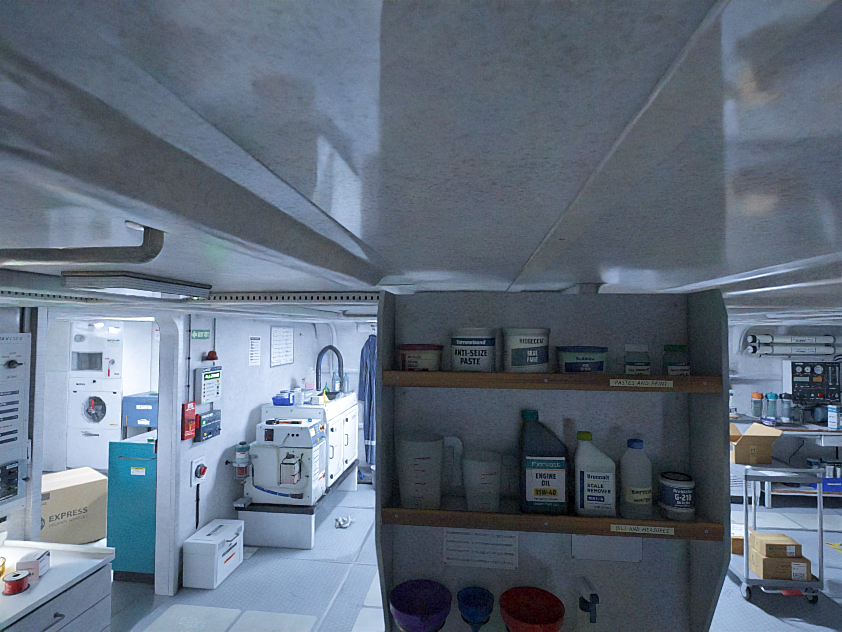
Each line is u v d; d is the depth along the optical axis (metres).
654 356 1.105
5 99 0.196
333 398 4.500
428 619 0.981
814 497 4.885
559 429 1.124
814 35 0.185
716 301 0.964
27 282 0.986
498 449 1.139
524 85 0.227
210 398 3.416
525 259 0.783
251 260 0.815
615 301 1.120
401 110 0.254
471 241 0.628
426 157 0.323
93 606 1.802
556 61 0.206
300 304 1.635
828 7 0.169
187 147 0.297
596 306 1.125
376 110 0.254
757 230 0.545
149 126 0.265
